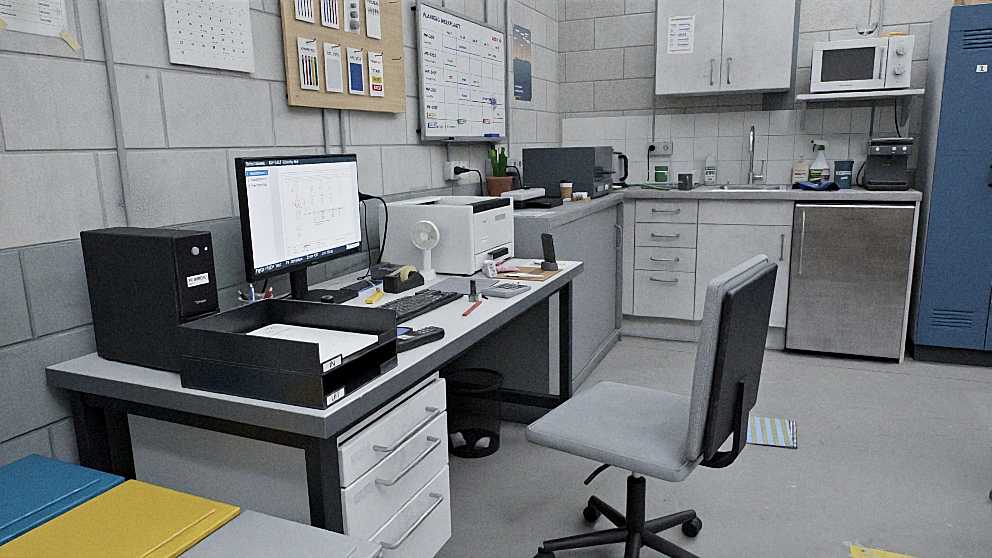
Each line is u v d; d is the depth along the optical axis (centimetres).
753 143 403.1
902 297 340.9
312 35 214.7
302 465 129.1
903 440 263.1
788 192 353.3
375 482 134.9
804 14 387.2
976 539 197.8
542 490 231.6
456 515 217.2
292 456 129.7
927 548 194.0
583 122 451.4
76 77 148.4
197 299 135.8
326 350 127.9
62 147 146.5
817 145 396.7
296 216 187.5
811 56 389.8
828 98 359.2
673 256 388.3
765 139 407.6
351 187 212.9
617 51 434.1
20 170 138.7
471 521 213.5
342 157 207.4
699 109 420.4
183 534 110.3
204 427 131.1
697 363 145.3
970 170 326.4
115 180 158.5
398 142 272.5
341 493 126.5
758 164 411.9
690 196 374.1
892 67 340.5
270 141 205.1
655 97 428.6
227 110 188.7
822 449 257.2
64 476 130.0
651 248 392.7
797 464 245.8
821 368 347.4
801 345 365.2
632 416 180.1
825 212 347.9
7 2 134.4
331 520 123.1
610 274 383.5
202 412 125.9
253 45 196.3
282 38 207.3
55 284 146.8
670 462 154.2
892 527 204.8
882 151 343.0
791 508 216.7
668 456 156.5
